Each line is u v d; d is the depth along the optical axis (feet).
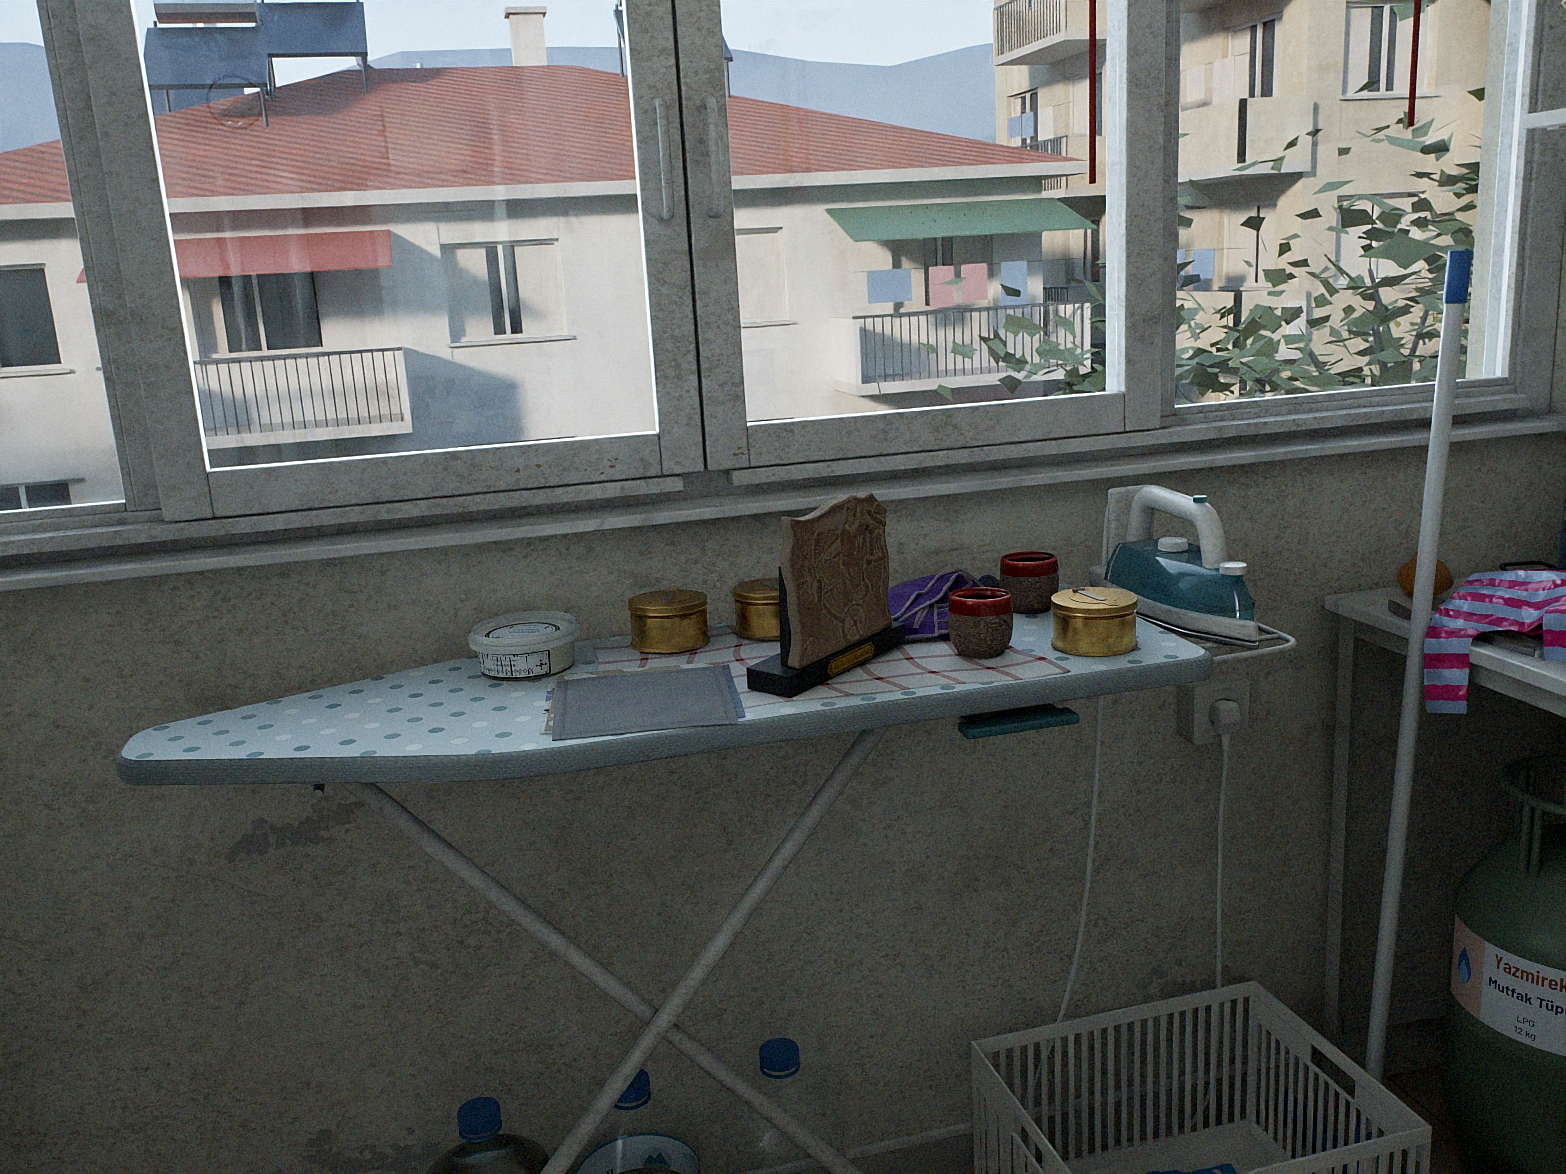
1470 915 5.794
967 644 4.504
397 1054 5.472
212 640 4.942
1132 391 5.665
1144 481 5.778
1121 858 6.164
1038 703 4.294
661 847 5.572
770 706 4.185
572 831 5.458
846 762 4.738
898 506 5.515
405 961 5.396
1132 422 5.696
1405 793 5.547
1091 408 5.634
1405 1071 6.882
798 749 5.635
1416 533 6.192
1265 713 6.194
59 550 4.729
